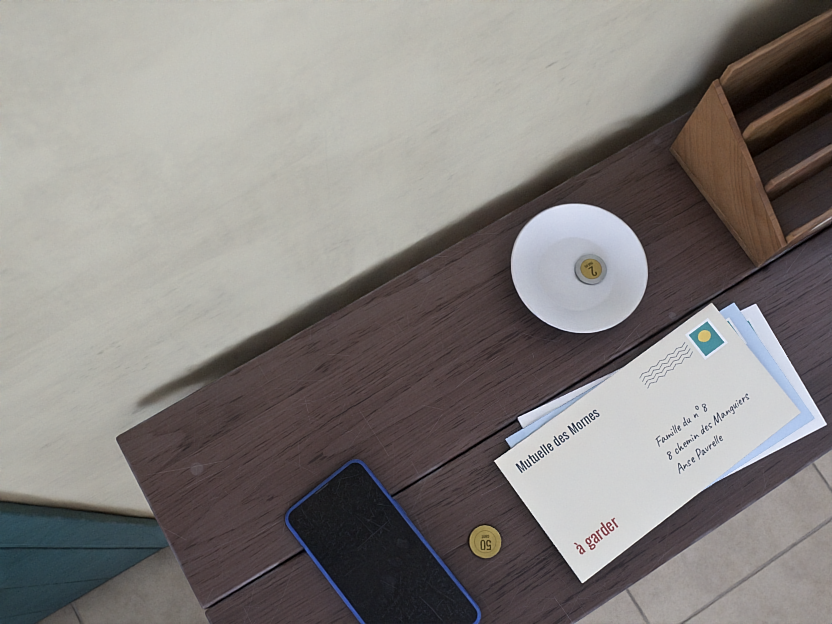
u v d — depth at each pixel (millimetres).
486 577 616
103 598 1360
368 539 613
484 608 610
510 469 631
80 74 307
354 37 385
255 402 649
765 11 670
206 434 642
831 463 1438
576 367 661
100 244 421
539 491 627
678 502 626
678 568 1387
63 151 340
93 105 326
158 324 552
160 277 492
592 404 646
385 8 378
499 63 491
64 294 446
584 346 665
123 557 1253
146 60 320
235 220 482
